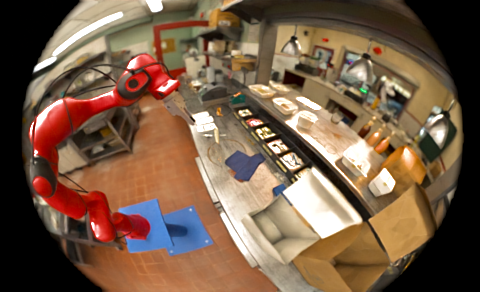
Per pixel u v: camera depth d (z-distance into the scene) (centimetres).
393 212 12.7
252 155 71.3
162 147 182.6
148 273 43.8
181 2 148.8
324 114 88.9
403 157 30.0
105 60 93.2
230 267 71.5
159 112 259.4
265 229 42.6
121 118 159.0
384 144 57.8
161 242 41.9
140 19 172.3
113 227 22.3
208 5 132.8
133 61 23.6
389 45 18.8
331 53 333.3
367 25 19.6
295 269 26.4
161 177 143.5
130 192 117.5
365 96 150.2
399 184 30.7
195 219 109.2
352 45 243.3
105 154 132.7
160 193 126.6
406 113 168.2
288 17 53.6
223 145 78.1
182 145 189.3
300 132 69.2
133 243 35.2
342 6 21.5
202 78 168.2
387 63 162.3
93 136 119.4
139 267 45.7
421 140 79.2
